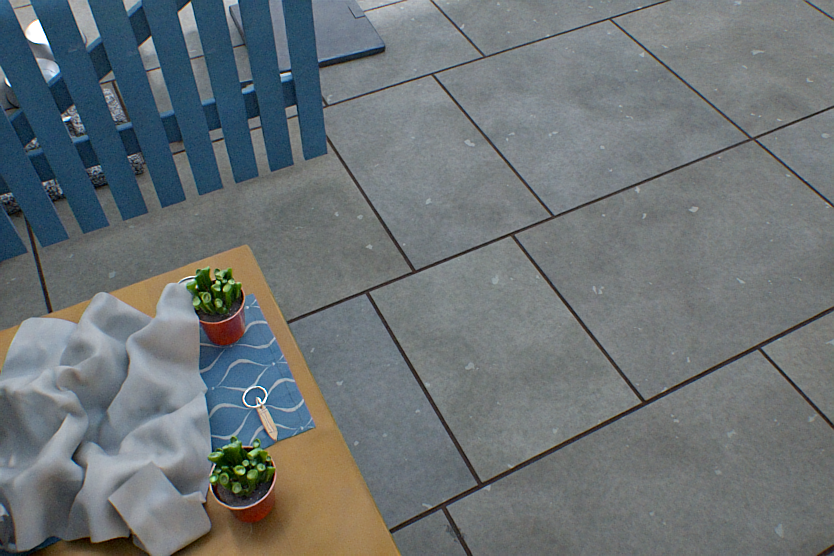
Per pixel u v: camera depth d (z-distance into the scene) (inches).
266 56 74.80
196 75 101.03
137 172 88.55
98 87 68.82
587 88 99.85
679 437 67.97
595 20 109.94
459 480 65.25
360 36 104.62
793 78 101.53
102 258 80.76
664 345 74.23
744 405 70.08
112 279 78.97
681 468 66.10
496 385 71.24
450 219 84.72
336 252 81.53
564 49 105.35
